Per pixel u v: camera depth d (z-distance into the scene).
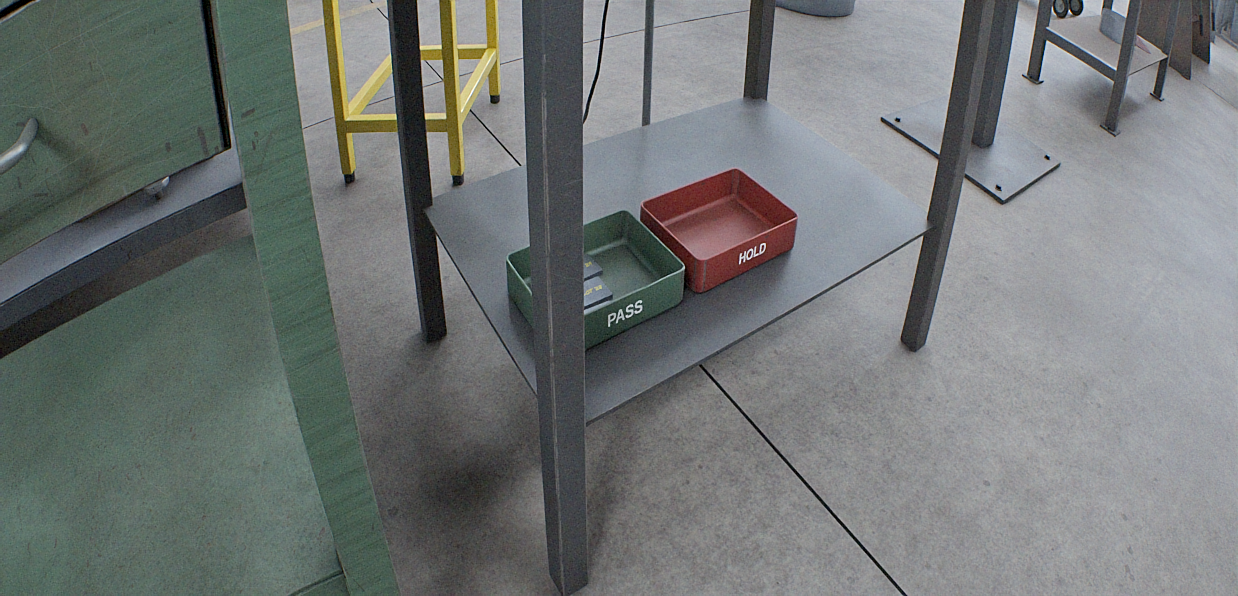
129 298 0.894
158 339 0.831
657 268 0.955
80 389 0.743
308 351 0.483
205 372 0.792
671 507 0.958
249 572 0.596
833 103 2.004
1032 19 3.266
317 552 0.625
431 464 0.991
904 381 1.150
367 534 0.587
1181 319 1.316
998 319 1.285
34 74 0.280
